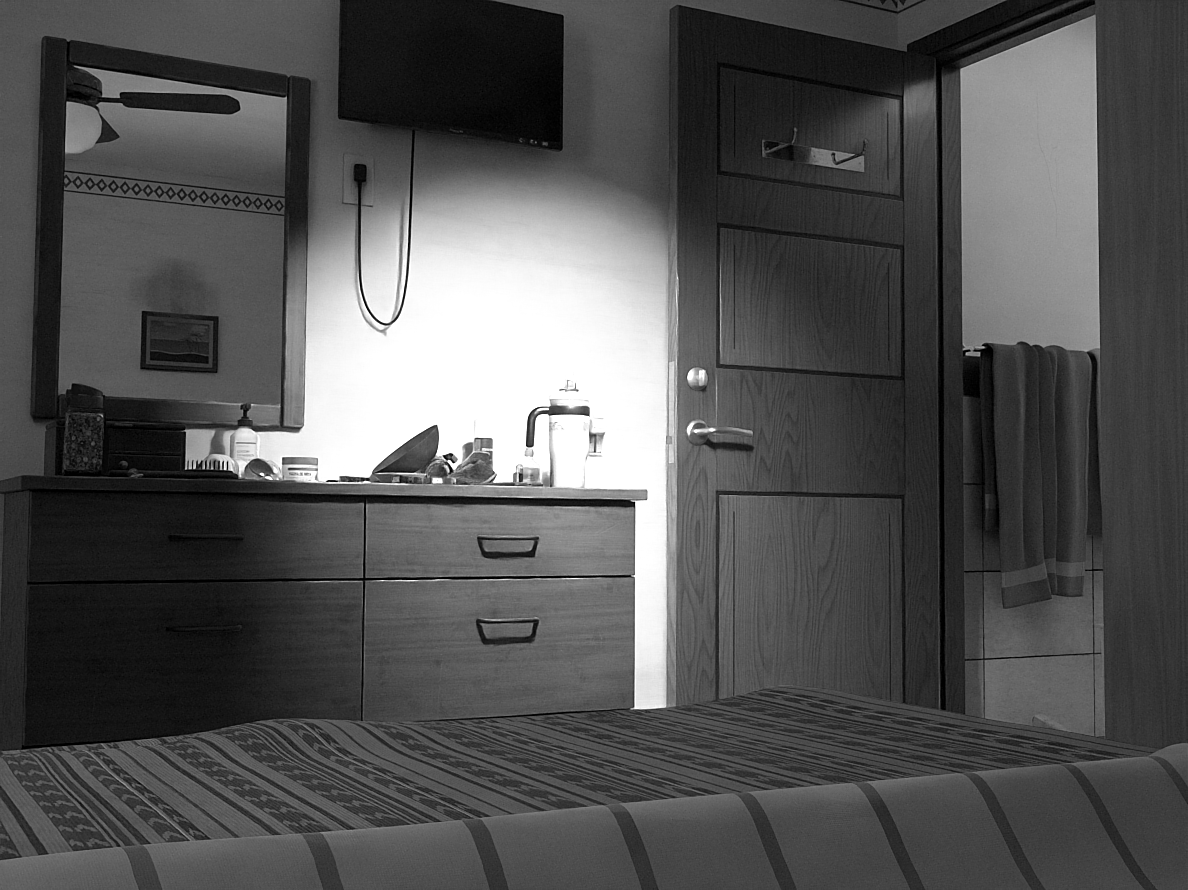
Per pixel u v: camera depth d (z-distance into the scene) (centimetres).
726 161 347.5
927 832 73.4
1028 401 401.0
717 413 342.8
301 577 261.7
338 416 313.2
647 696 347.5
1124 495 247.5
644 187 353.9
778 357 351.9
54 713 240.2
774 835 69.6
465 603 277.1
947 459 380.3
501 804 106.6
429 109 316.7
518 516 283.5
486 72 323.9
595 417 343.5
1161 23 243.8
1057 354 408.2
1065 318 423.4
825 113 362.2
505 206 335.2
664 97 358.0
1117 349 249.9
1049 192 422.6
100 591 244.7
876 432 364.9
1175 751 121.5
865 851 71.1
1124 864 77.2
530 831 64.4
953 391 383.9
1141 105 247.0
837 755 131.1
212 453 299.6
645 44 356.0
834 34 385.1
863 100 368.1
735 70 350.0
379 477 284.7
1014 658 406.1
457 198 329.4
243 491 255.4
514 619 278.1
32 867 54.2
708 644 338.5
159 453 270.9
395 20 313.8
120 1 294.8
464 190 330.3
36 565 240.0
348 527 266.5
